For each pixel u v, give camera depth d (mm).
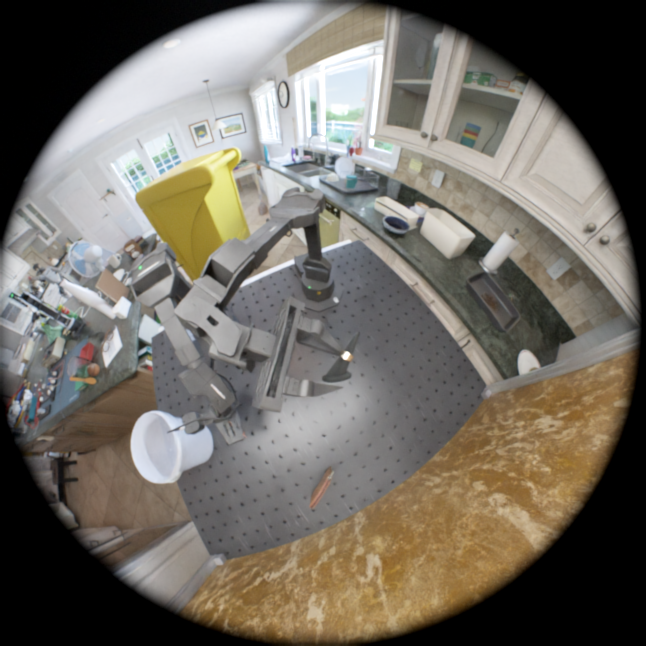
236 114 2192
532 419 217
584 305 336
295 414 527
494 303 621
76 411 447
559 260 399
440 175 781
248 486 405
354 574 146
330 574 161
